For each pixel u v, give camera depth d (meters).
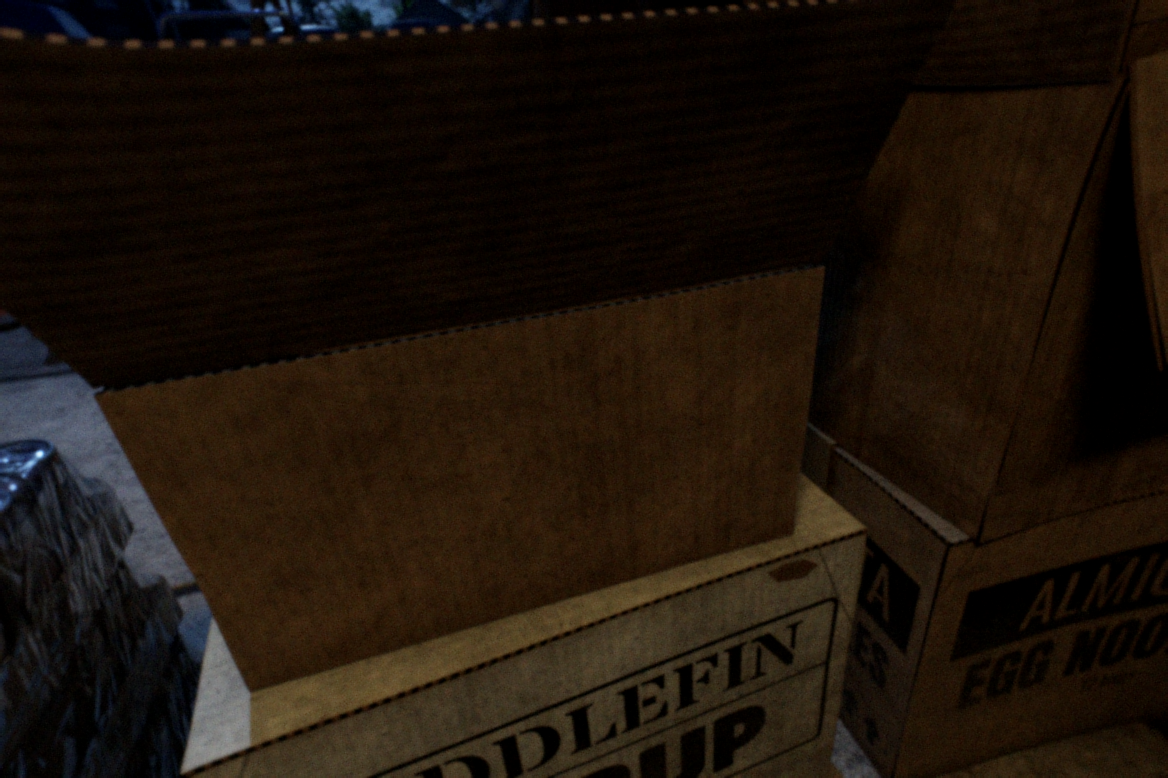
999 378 0.410
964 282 0.418
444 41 0.202
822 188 0.304
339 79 0.201
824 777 0.599
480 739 0.404
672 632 0.428
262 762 0.350
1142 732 0.658
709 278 0.334
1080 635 0.570
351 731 0.362
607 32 0.214
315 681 0.376
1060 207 0.350
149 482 0.300
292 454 0.314
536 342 0.325
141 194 0.212
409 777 0.396
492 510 0.366
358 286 0.270
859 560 0.468
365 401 0.312
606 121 0.241
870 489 0.540
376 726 0.367
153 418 0.287
